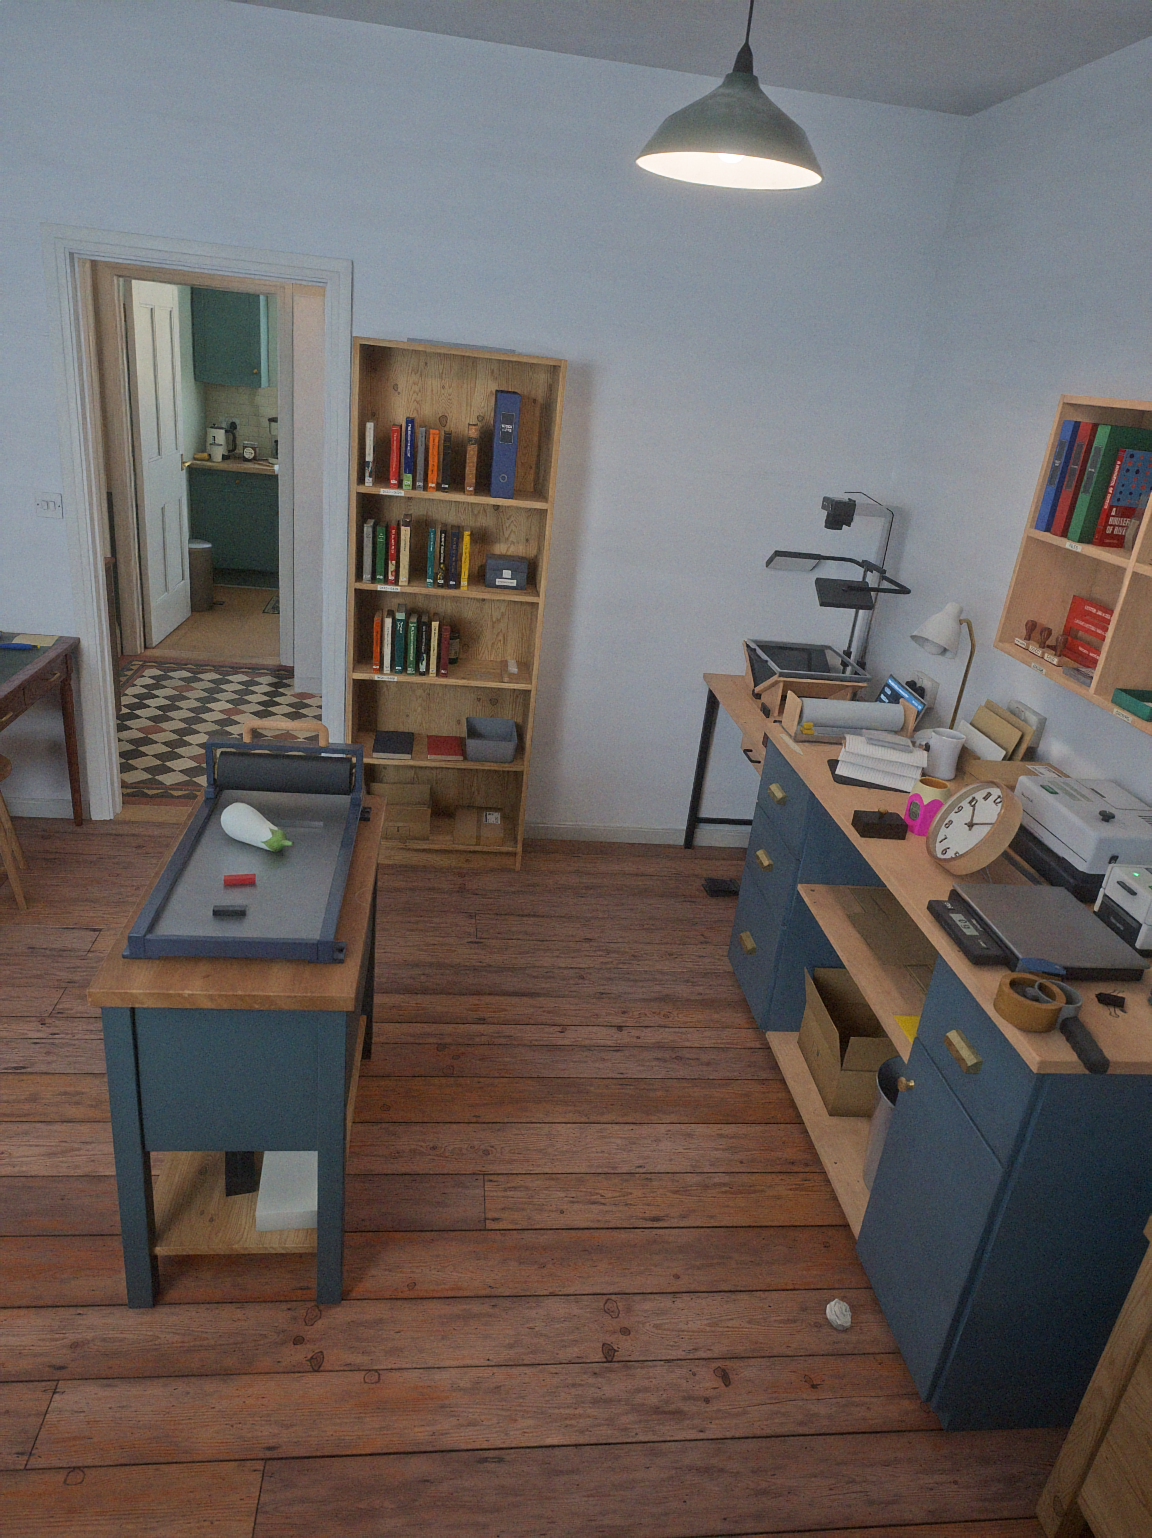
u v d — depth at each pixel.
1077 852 2.109
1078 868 2.103
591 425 3.537
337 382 3.383
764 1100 2.781
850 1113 2.633
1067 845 2.144
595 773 4.062
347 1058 1.863
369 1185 2.358
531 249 3.301
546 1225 2.303
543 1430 1.864
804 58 2.890
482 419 3.463
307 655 5.385
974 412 3.156
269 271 3.234
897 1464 1.874
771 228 3.356
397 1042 2.846
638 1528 1.724
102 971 1.746
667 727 4.019
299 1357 1.946
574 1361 1.999
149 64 2.996
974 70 2.827
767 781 3.007
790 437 3.630
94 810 3.869
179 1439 1.781
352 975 1.812
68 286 3.195
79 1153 2.356
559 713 3.944
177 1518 1.665
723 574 3.800
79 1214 2.199
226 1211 2.065
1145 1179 1.728
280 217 3.187
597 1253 2.246
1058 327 2.739
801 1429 1.918
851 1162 2.484
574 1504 1.750
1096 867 2.085
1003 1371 1.887
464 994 3.090
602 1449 1.843
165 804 4.067
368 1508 1.709
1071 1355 1.891
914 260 3.445
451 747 3.732
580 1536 1.703
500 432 3.240
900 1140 2.060
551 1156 2.503
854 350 3.538
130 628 5.708
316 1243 2.016
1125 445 2.188
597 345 3.437
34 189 3.085
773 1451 1.873
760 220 3.343
